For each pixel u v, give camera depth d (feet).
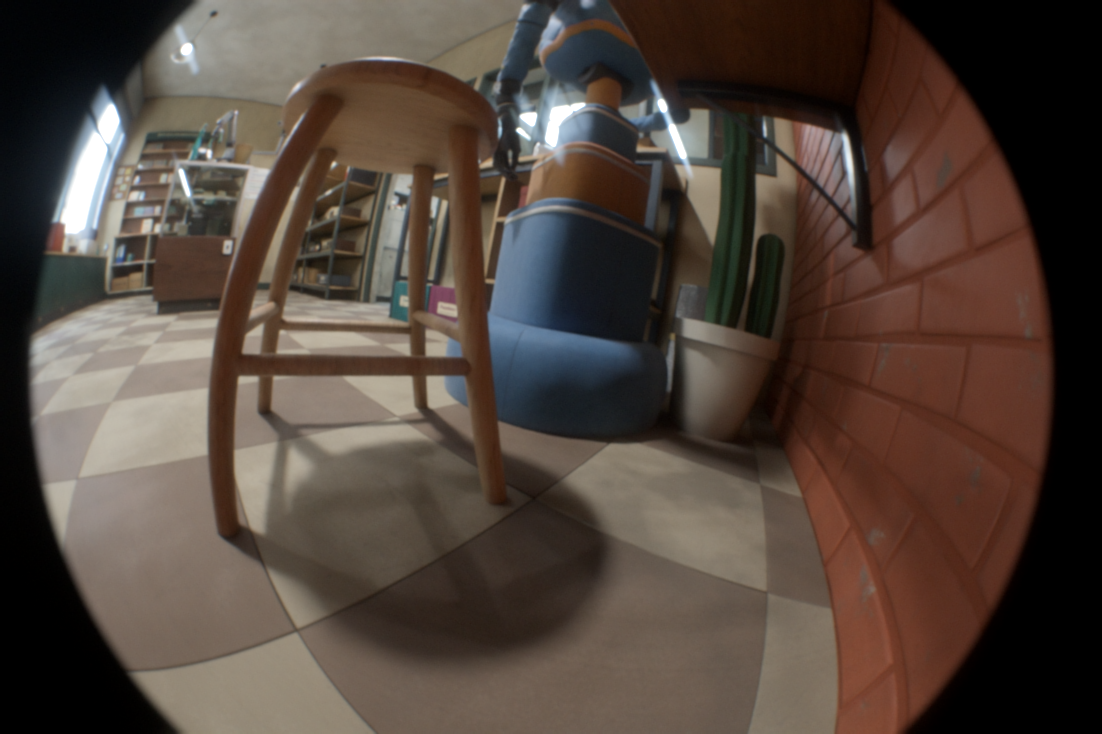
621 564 0.909
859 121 0.717
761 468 1.781
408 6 3.963
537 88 8.737
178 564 0.333
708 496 1.394
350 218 8.257
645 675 0.494
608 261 2.049
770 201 3.331
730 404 2.109
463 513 1.055
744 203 1.844
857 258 1.162
